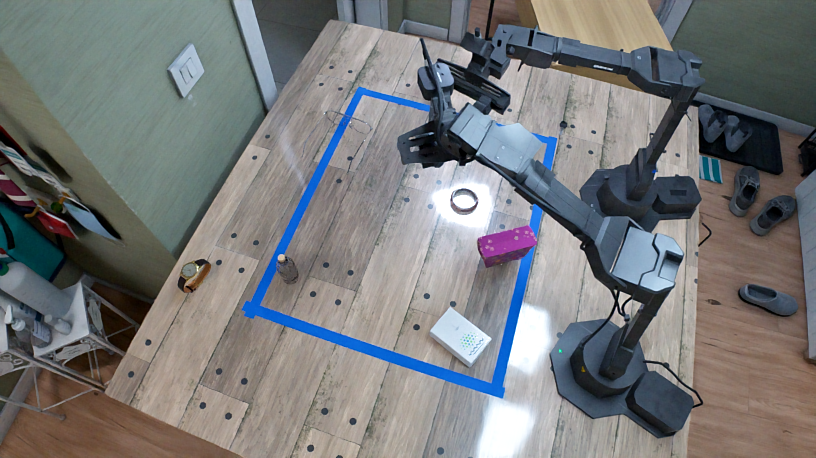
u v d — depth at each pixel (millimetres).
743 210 2140
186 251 1126
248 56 1310
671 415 902
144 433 1653
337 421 943
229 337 1024
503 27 864
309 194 1213
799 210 2121
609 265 643
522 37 861
